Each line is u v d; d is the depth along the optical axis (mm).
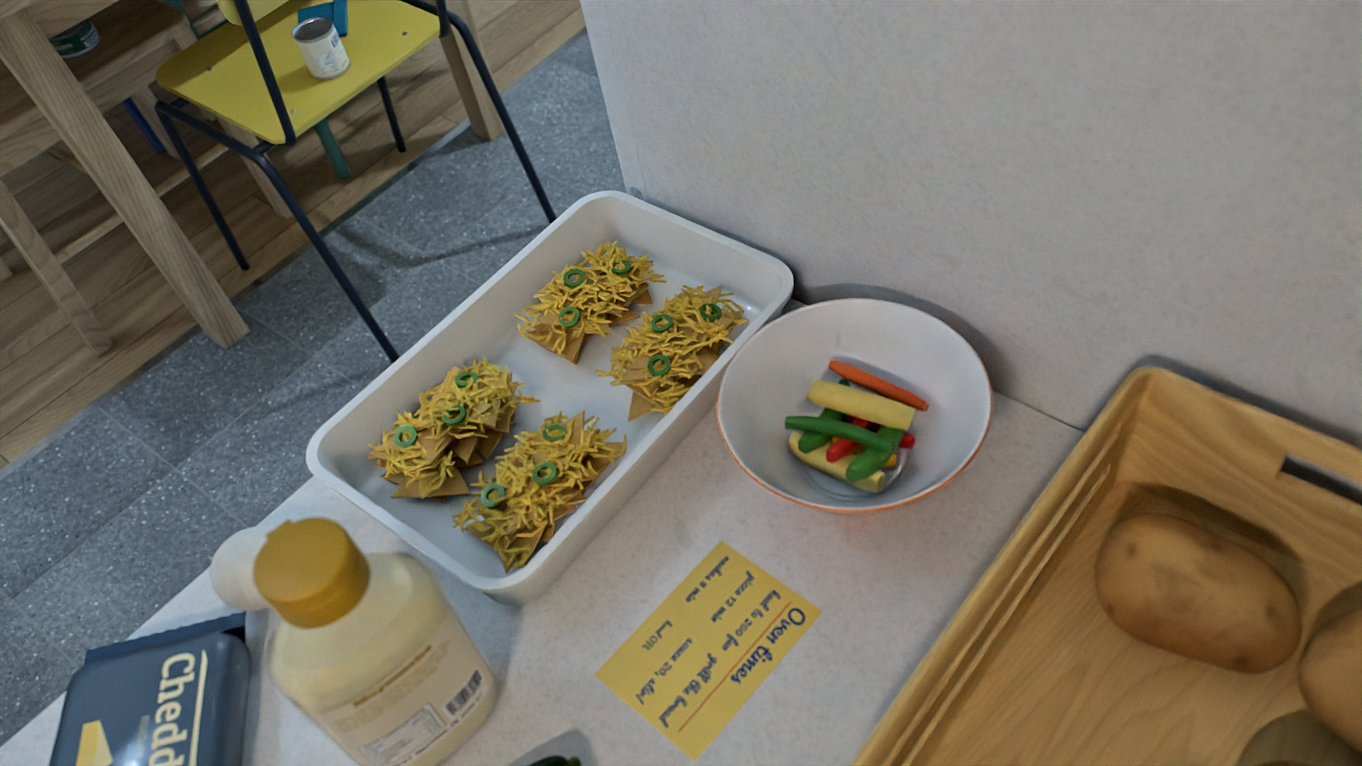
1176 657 550
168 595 1771
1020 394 665
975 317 643
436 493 671
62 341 2185
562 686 593
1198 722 529
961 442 598
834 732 557
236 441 1958
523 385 730
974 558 607
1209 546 530
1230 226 493
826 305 651
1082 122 505
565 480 641
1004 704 546
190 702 578
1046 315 605
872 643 583
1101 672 550
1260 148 459
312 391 2009
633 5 652
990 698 549
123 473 1947
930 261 635
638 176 778
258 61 1587
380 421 699
